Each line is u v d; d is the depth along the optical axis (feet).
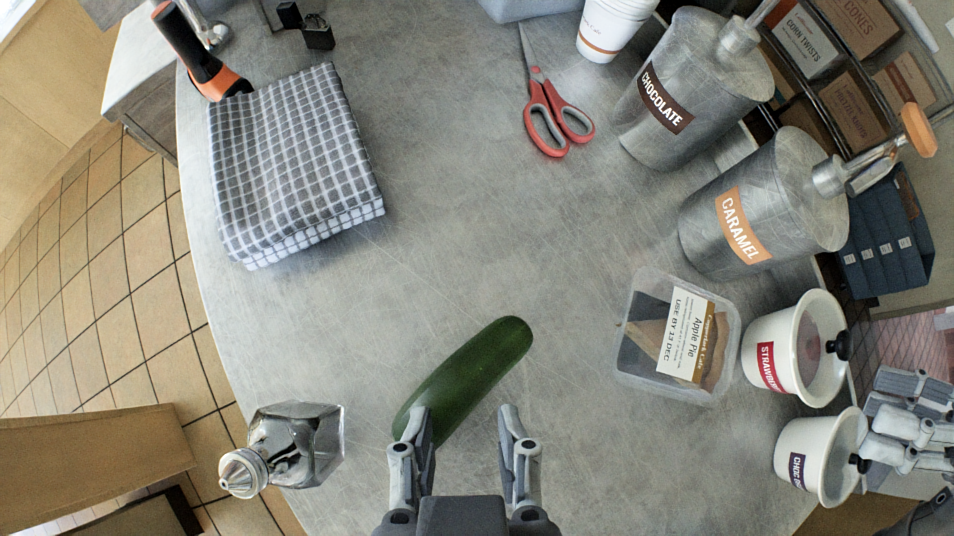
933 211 3.018
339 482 0.925
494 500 0.393
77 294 3.210
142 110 1.388
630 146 1.228
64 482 1.157
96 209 3.503
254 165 0.854
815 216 0.696
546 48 1.323
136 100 1.275
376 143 1.143
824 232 0.694
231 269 0.999
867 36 2.446
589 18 1.135
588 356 1.097
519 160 1.195
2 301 2.626
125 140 3.778
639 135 1.154
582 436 1.046
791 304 1.205
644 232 1.206
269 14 1.081
